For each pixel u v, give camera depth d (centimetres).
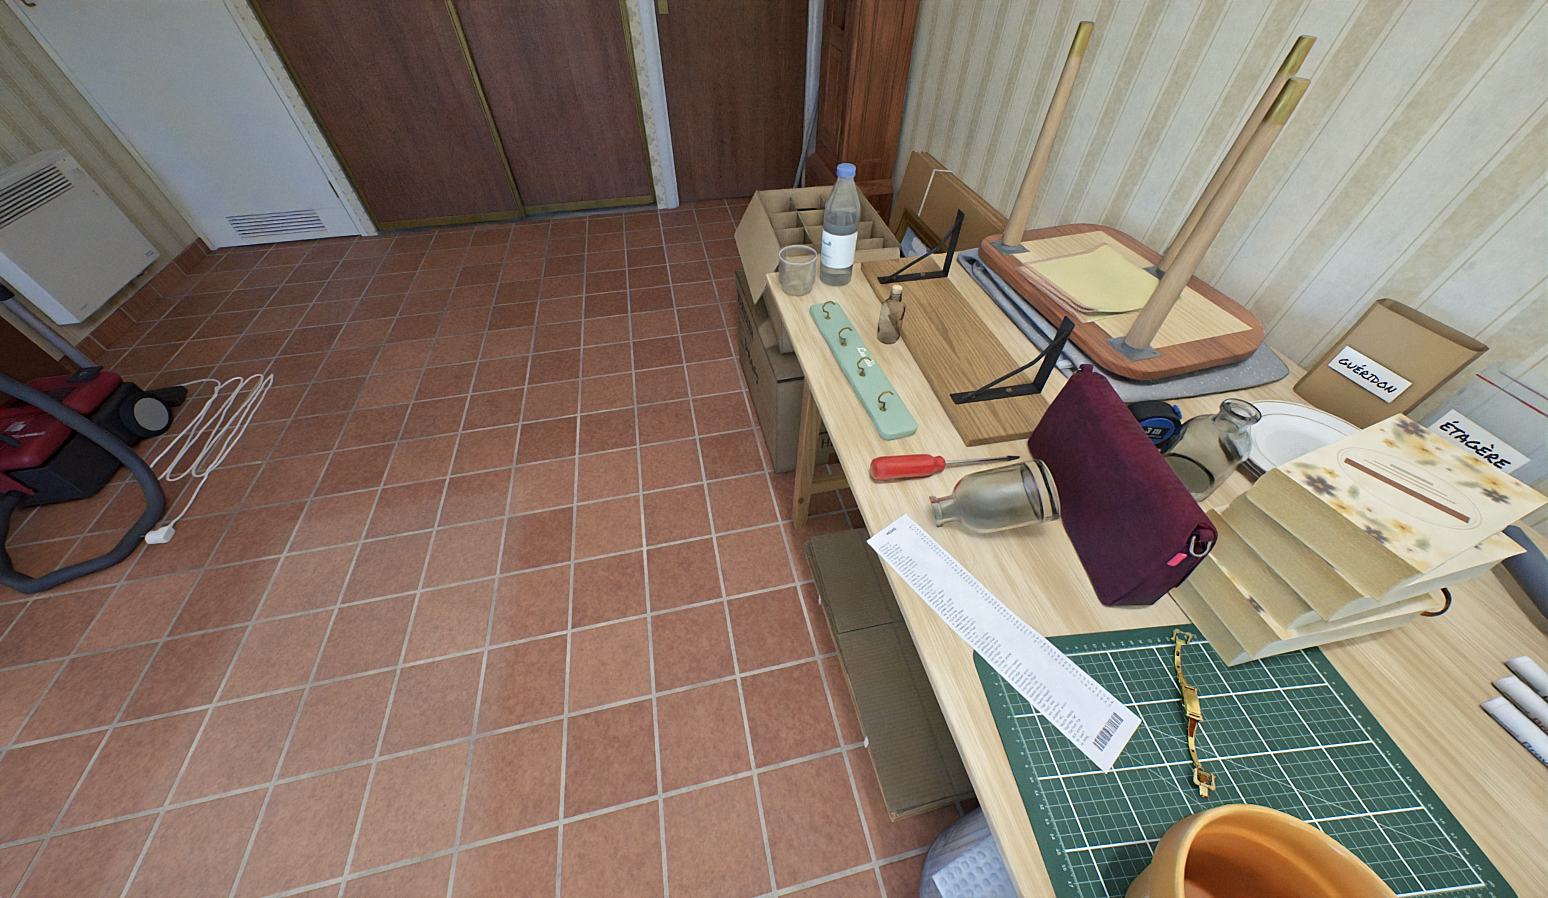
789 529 154.3
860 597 127.5
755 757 114.1
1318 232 82.8
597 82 260.8
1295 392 81.7
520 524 155.5
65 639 132.0
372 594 140.3
